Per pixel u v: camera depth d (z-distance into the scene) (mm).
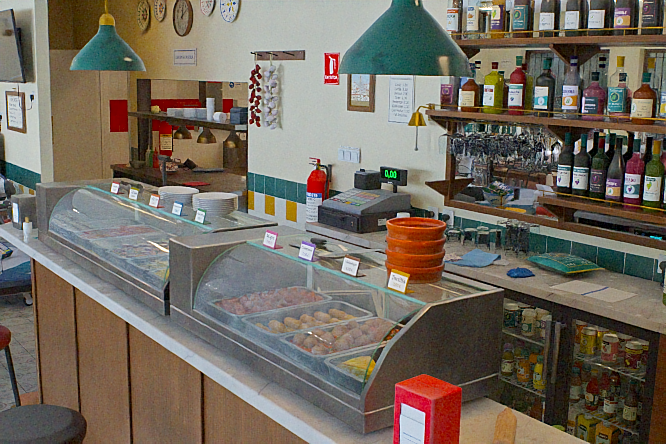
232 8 6240
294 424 1684
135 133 8060
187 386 2492
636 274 3576
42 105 5846
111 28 2869
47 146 5916
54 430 2347
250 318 2038
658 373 2926
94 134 8876
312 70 5467
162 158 5058
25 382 4647
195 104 10284
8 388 4551
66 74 8607
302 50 5503
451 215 4485
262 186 6137
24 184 6304
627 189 3390
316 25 5381
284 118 5805
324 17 5300
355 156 5128
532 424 1670
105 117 8962
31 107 5893
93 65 2784
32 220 3607
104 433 3186
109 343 3034
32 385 4606
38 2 5710
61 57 8549
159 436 2718
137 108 7958
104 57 2793
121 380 2932
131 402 2904
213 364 1983
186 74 7016
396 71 1483
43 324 3754
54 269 2977
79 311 3293
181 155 10404
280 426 2051
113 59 2799
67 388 3538
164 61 7357
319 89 5421
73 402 3446
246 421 2198
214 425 2363
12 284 3962
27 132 6114
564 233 3883
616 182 3434
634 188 3371
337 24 5193
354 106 5089
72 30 9306
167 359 2598
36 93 5833
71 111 8701
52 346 3667
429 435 1435
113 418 3080
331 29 5250
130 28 7929
